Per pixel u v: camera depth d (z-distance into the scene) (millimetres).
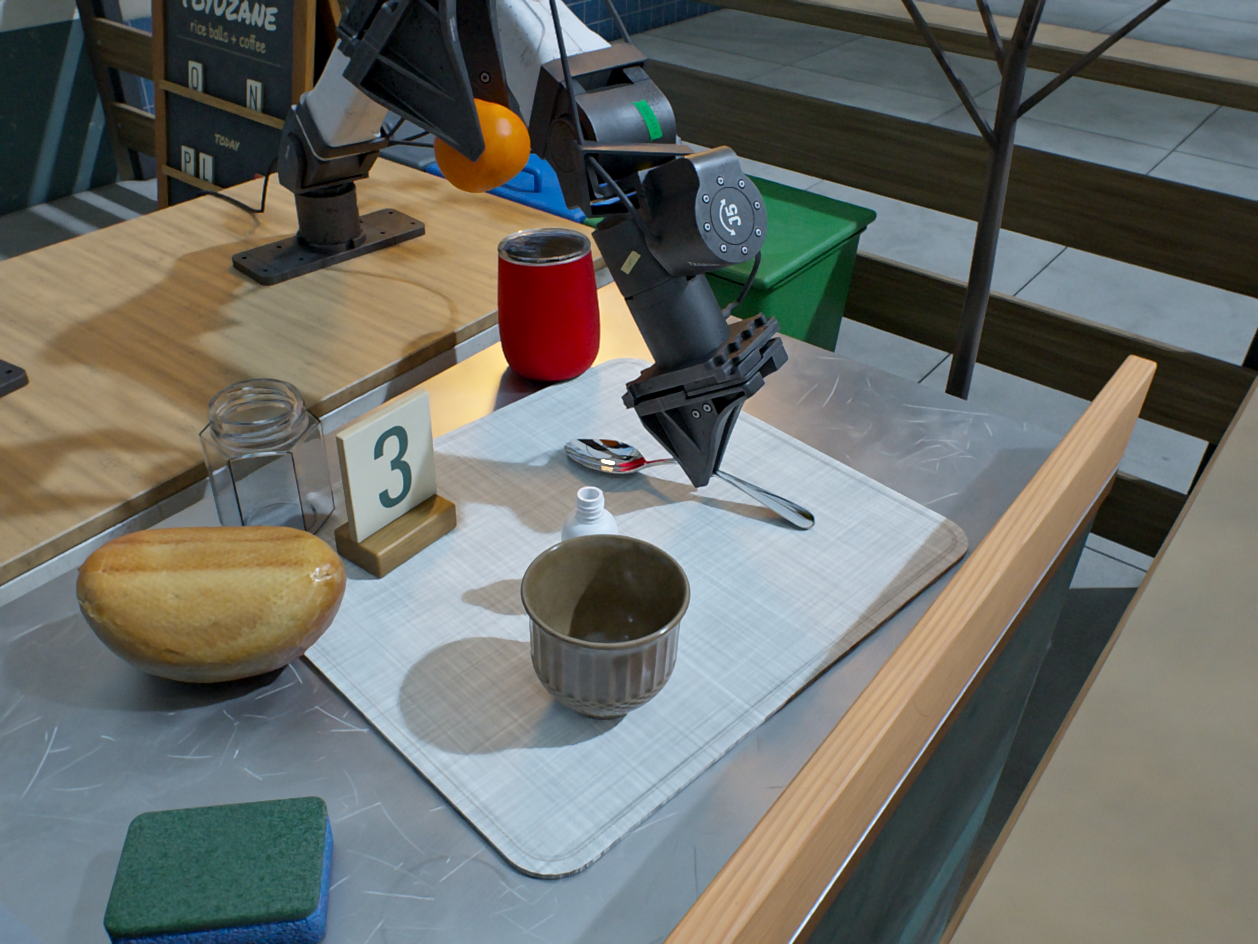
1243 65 1565
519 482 811
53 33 3245
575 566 629
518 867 543
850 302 2090
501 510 782
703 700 637
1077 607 2004
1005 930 426
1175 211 1657
